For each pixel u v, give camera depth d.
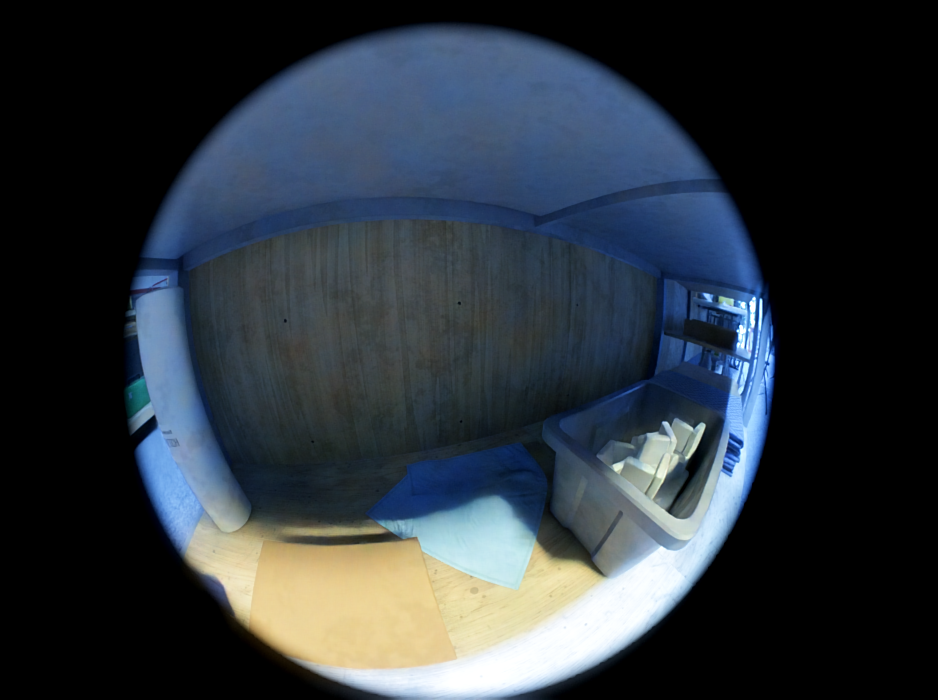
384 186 0.268
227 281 0.317
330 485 0.407
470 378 0.564
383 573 0.182
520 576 0.221
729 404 0.294
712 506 0.147
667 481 0.249
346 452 0.516
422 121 0.131
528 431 0.606
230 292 0.327
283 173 0.155
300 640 0.059
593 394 0.754
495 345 0.561
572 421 0.322
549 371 0.642
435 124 0.137
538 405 0.664
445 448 0.557
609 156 0.134
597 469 0.200
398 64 0.054
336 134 0.124
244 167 0.103
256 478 0.367
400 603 0.145
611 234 0.407
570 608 0.144
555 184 0.245
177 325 0.153
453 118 0.128
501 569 0.239
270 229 0.291
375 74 0.060
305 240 0.366
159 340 0.115
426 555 0.272
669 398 0.343
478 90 0.087
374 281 0.438
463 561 0.260
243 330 0.363
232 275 0.319
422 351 0.510
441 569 0.247
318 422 0.475
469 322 0.525
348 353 0.460
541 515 0.330
